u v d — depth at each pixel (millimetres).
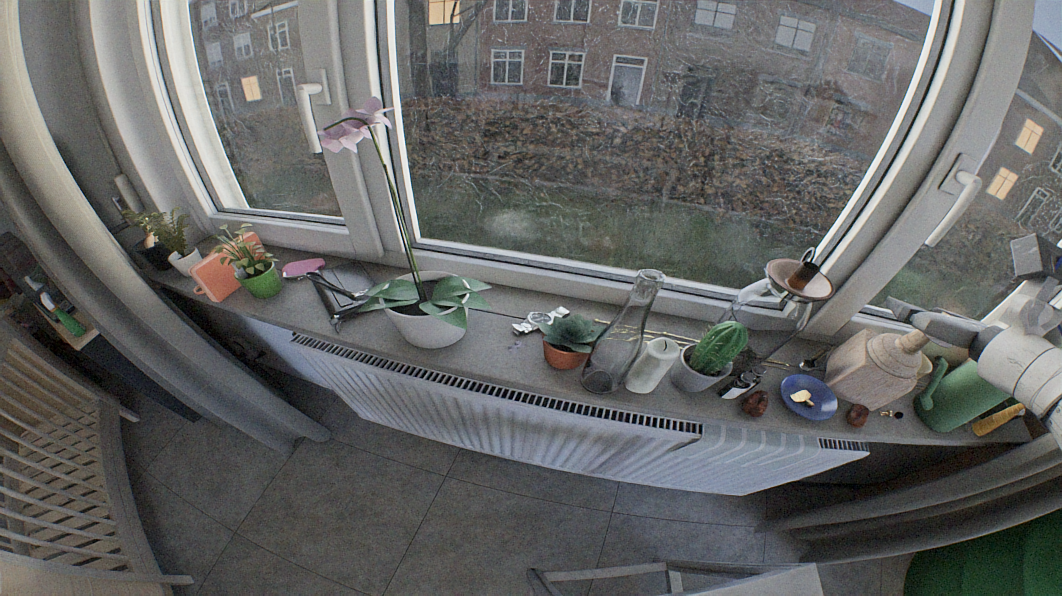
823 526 785
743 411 474
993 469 312
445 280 540
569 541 959
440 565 856
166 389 882
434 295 529
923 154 296
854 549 633
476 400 726
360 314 606
